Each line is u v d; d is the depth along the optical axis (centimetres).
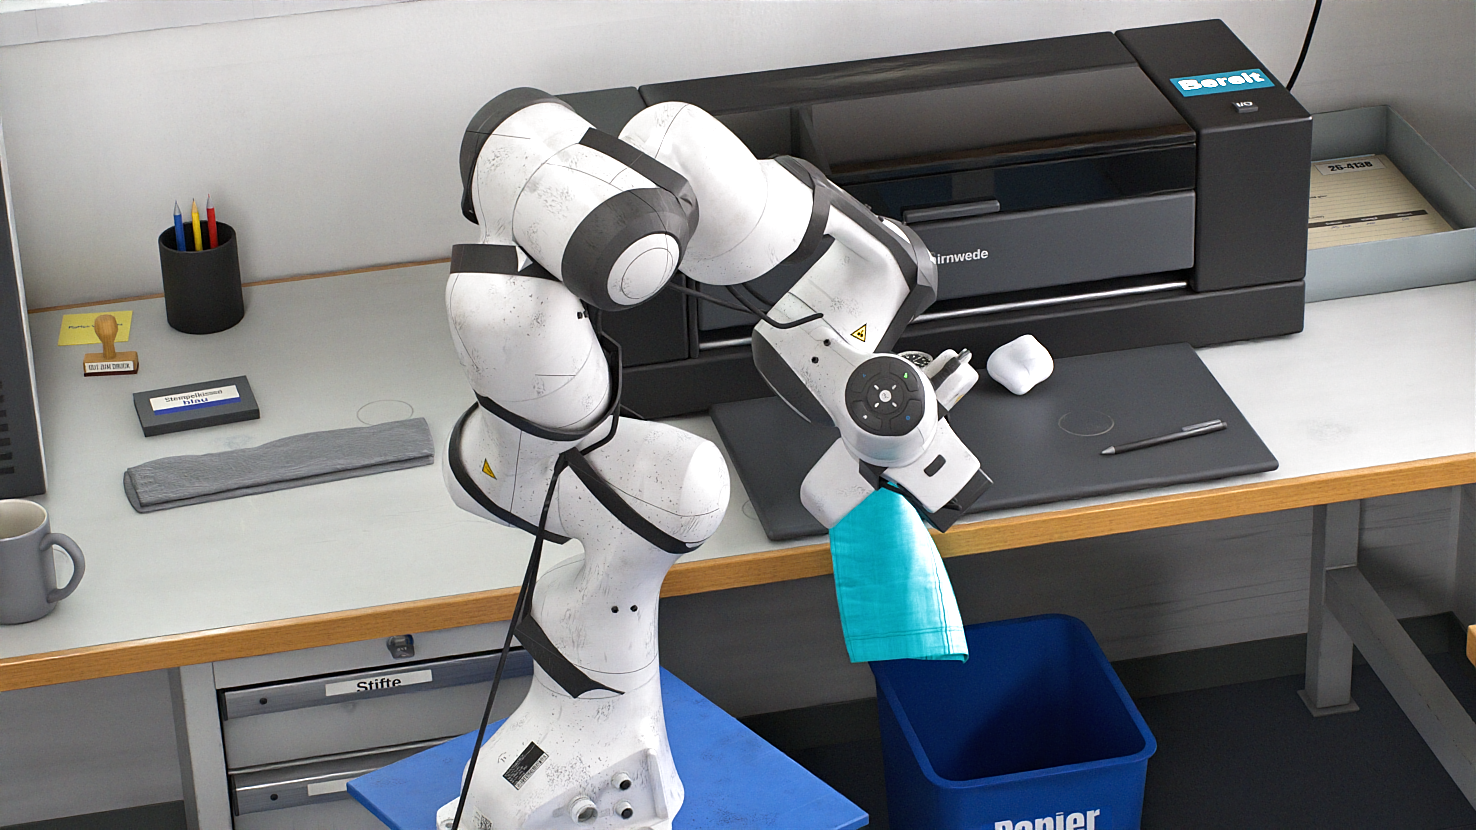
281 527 357.8
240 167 402.4
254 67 397.5
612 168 283.2
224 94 398.1
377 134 404.3
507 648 311.6
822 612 446.1
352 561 351.4
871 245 312.1
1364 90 429.8
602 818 319.4
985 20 414.6
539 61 404.6
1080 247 376.0
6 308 352.9
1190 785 444.1
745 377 374.1
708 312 369.7
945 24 413.7
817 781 328.5
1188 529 452.6
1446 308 392.6
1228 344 386.6
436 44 401.0
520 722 320.1
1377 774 445.0
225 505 362.1
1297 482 359.6
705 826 322.7
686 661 444.9
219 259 393.1
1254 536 455.3
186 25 392.9
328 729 354.4
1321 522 446.6
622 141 286.2
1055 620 411.0
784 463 362.5
